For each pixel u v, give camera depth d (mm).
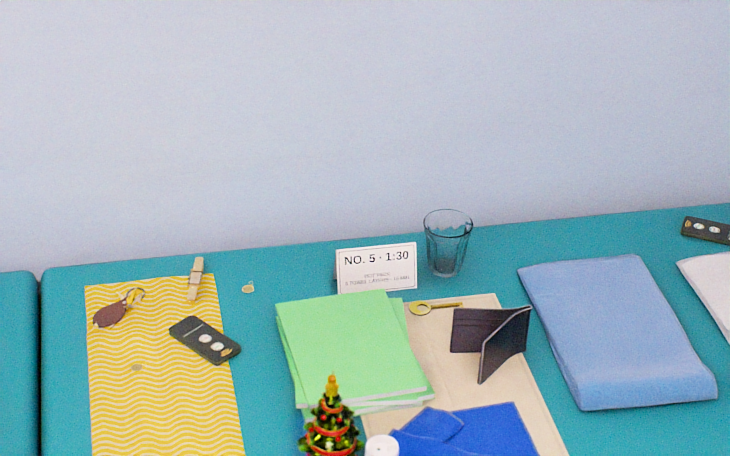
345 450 1709
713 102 2251
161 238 2169
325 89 2074
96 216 2118
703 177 2341
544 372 1927
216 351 1924
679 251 2189
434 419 1822
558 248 2184
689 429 1839
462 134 2179
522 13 2072
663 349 1946
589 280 2079
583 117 2211
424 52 2074
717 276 2098
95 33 1937
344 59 2051
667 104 2233
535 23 2087
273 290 2063
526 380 1909
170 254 2191
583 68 2155
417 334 1985
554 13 2084
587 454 1792
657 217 2270
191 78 2013
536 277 2081
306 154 2136
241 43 1997
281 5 1975
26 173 2046
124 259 2177
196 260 2086
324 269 2112
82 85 1981
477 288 2086
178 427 1803
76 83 1977
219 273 2094
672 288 2105
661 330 1981
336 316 1955
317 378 1840
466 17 2054
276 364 1920
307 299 1986
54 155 2038
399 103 2118
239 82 2035
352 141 2141
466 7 2044
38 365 1949
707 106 2253
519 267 2136
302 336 1914
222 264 2114
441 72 2102
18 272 2078
